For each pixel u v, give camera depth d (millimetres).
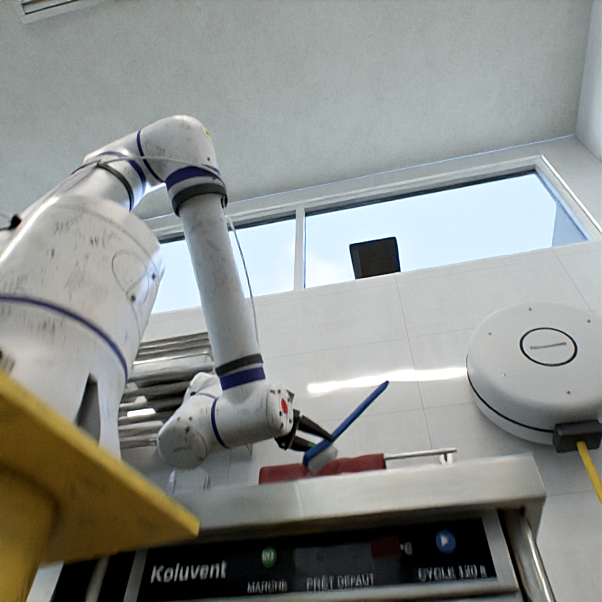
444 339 1684
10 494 315
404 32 2185
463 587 534
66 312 402
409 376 1601
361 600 549
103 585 644
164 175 995
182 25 2172
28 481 329
